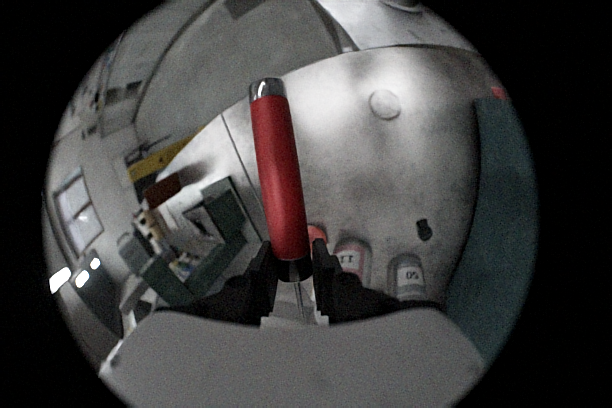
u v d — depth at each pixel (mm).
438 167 181
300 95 214
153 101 1309
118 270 1515
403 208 251
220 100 1094
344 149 242
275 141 73
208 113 1209
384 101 169
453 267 249
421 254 279
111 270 1372
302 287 527
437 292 309
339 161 258
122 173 1662
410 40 95
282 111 71
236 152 326
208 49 758
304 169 291
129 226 1873
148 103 1358
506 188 56
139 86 1045
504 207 66
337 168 266
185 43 689
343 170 264
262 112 69
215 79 970
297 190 81
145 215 794
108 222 1454
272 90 66
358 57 139
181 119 1351
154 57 656
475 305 111
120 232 1683
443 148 159
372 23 105
